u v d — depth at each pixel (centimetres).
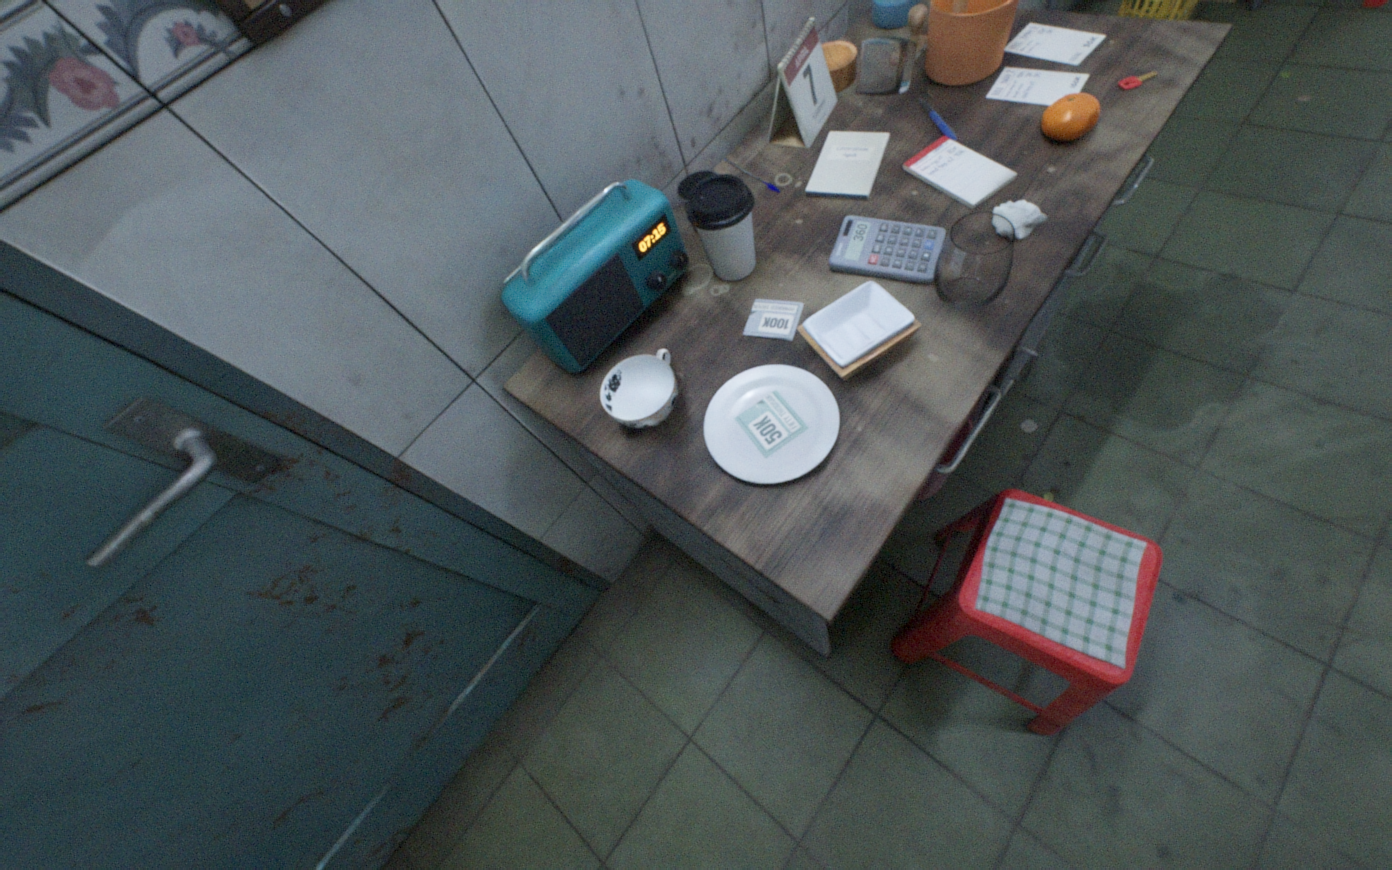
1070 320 150.6
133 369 50.3
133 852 76.4
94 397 49.4
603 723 129.0
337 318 60.6
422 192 61.1
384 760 108.0
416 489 80.2
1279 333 136.7
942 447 63.0
